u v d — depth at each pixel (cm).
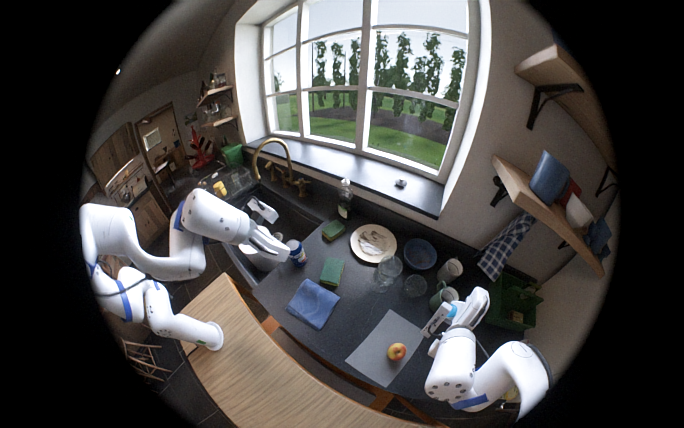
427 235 62.2
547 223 13.1
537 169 14.9
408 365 29.1
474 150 35.6
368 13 34.1
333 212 80.7
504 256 34.9
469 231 50.6
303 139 110.5
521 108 18.4
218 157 146.3
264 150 98.7
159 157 258.7
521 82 13.7
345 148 94.9
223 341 29.0
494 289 40.4
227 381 16.7
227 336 31.2
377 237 68.7
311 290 47.5
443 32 27.9
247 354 28.6
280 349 33.7
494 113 25.5
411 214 63.8
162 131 231.0
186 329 16.9
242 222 25.3
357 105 73.2
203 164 128.6
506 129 25.4
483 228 45.9
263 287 47.9
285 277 52.4
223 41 51.3
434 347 21.0
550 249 25.0
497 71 17.2
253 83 89.6
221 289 45.0
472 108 39.9
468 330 16.6
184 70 82.6
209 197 18.3
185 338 14.9
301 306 44.2
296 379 25.9
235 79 74.4
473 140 34.3
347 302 47.1
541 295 25.4
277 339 74.5
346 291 50.3
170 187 255.6
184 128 156.4
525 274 37.0
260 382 21.6
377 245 65.4
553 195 11.6
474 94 37.5
